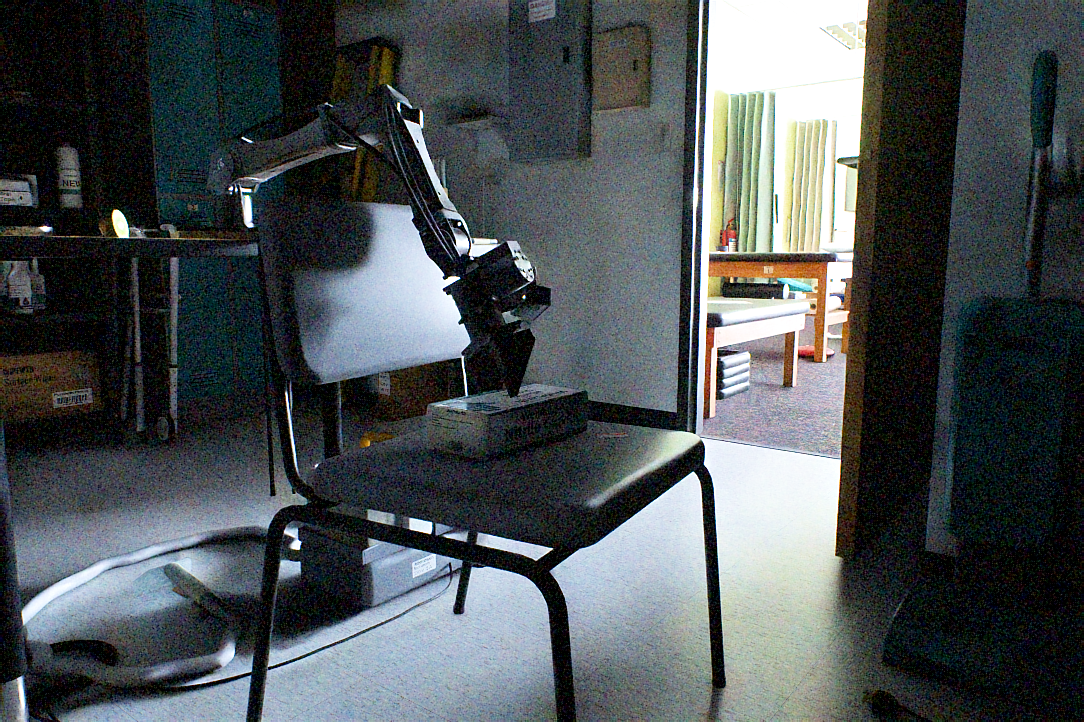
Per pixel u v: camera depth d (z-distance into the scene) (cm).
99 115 327.0
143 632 151.0
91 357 297.0
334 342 109.9
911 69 186.6
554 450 109.8
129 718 123.0
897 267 192.9
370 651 143.9
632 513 96.9
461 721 122.4
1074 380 131.2
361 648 145.0
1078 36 141.2
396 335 121.6
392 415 341.8
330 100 394.7
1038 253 142.2
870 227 173.5
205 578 176.2
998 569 144.2
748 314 359.5
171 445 299.1
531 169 345.5
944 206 231.4
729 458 281.4
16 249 96.4
